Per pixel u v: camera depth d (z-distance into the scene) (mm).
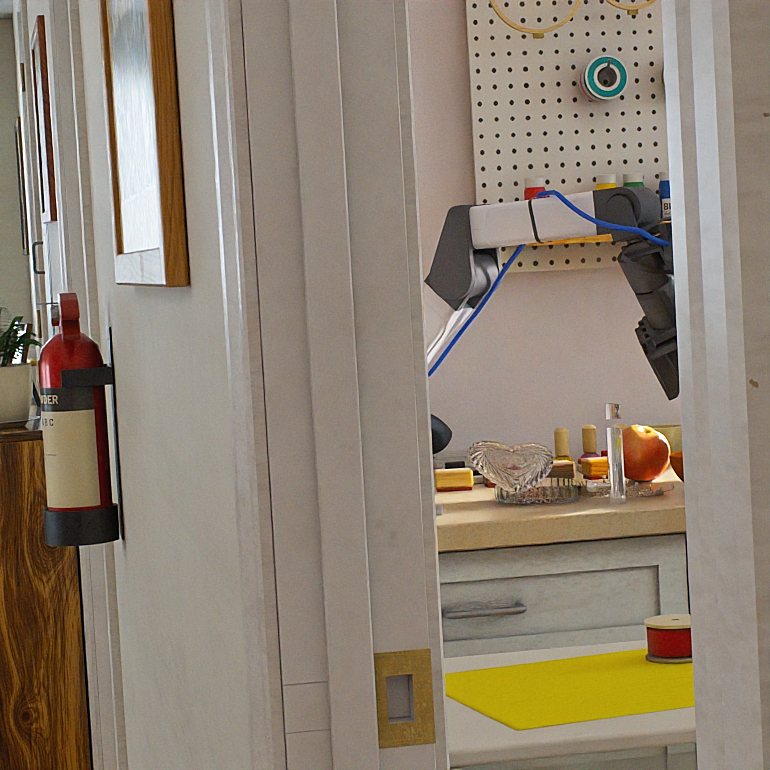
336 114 1426
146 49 2009
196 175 1782
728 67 479
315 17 1420
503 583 2835
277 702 1456
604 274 3462
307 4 1419
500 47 3375
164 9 1878
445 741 1478
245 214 1435
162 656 2542
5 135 8038
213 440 1790
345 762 1450
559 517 2812
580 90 3401
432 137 3400
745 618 488
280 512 1444
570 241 3305
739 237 480
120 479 3136
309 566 1450
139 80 2115
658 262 2792
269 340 1437
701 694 539
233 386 1479
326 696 1456
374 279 1447
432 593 1471
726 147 481
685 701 1783
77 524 3106
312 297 1429
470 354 3430
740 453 485
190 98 1788
